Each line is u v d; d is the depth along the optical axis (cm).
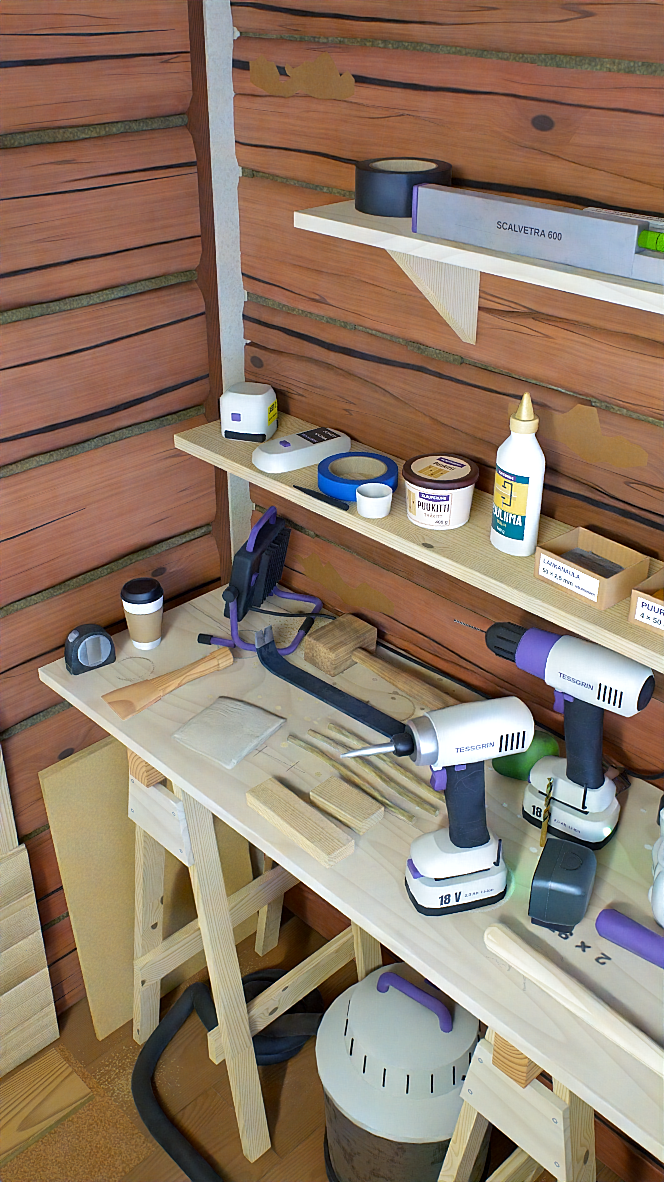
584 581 128.0
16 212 151.9
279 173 164.0
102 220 161.3
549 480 146.5
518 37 127.9
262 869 239.7
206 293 178.3
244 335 182.0
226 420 169.4
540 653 132.5
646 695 127.6
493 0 128.3
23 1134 196.8
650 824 143.4
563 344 137.6
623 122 122.0
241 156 167.5
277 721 161.0
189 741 157.3
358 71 146.2
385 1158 172.5
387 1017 173.7
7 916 192.6
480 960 124.4
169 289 176.1
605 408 137.7
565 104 126.1
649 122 119.9
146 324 173.2
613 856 138.4
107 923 207.5
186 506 192.5
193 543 198.9
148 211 166.1
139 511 185.6
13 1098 202.9
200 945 205.7
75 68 150.5
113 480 179.5
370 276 157.1
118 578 189.2
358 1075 173.4
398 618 178.9
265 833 141.9
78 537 178.6
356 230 128.1
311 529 187.3
